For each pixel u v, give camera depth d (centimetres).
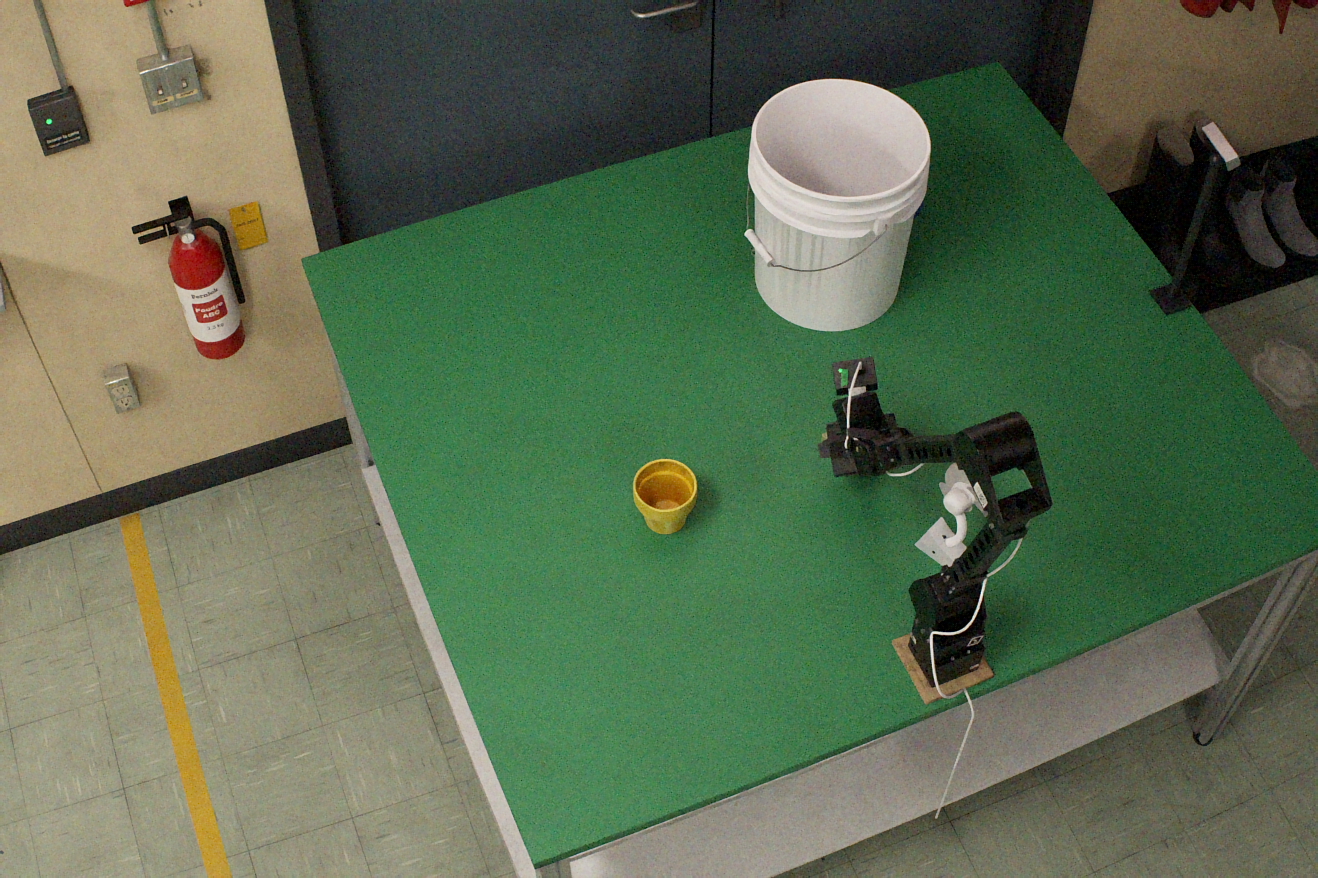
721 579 261.5
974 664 248.2
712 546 265.2
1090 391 284.4
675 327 292.6
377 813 327.8
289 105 297.6
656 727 245.8
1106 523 267.8
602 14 323.1
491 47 319.1
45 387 329.8
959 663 245.3
